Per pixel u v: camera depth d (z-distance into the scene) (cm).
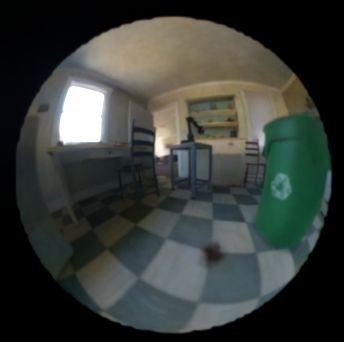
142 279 21.4
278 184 27.3
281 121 17.8
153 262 31.8
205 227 56.3
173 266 29.8
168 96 184.4
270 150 33.7
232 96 109.9
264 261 16.0
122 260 29.9
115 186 157.2
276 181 29.0
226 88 121.1
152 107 212.2
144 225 61.6
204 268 26.6
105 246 35.9
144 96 184.7
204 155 146.5
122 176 174.7
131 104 146.5
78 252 22.1
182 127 192.8
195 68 92.8
